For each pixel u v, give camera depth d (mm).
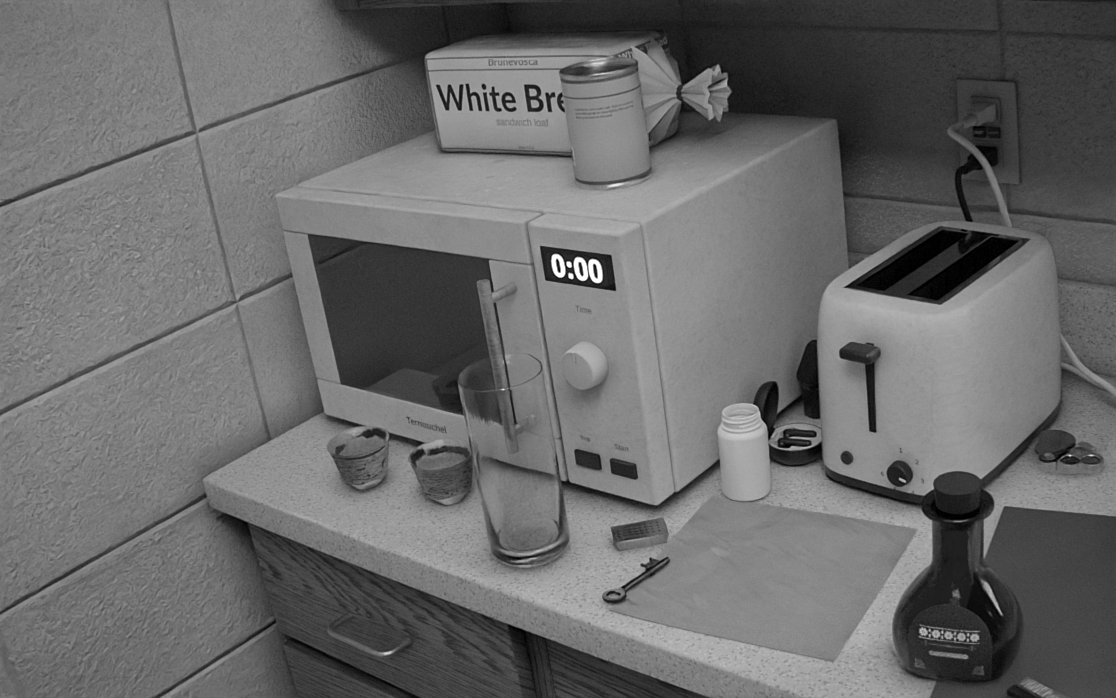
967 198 1445
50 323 1343
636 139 1269
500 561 1241
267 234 1541
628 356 1208
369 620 1428
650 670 1101
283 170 1544
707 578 1160
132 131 1382
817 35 1489
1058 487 1201
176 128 1424
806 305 1414
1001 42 1344
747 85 1579
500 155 1466
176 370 1473
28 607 1366
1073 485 1199
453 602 1254
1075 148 1335
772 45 1534
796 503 1255
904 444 1191
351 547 1336
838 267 1455
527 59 1386
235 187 1496
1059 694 929
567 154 1410
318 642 1527
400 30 1645
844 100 1500
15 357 1317
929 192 1474
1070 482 1205
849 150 1522
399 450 1490
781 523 1225
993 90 1367
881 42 1439
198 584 1537
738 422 1246
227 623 1578
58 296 1345
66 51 1306
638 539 1219
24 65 1273
